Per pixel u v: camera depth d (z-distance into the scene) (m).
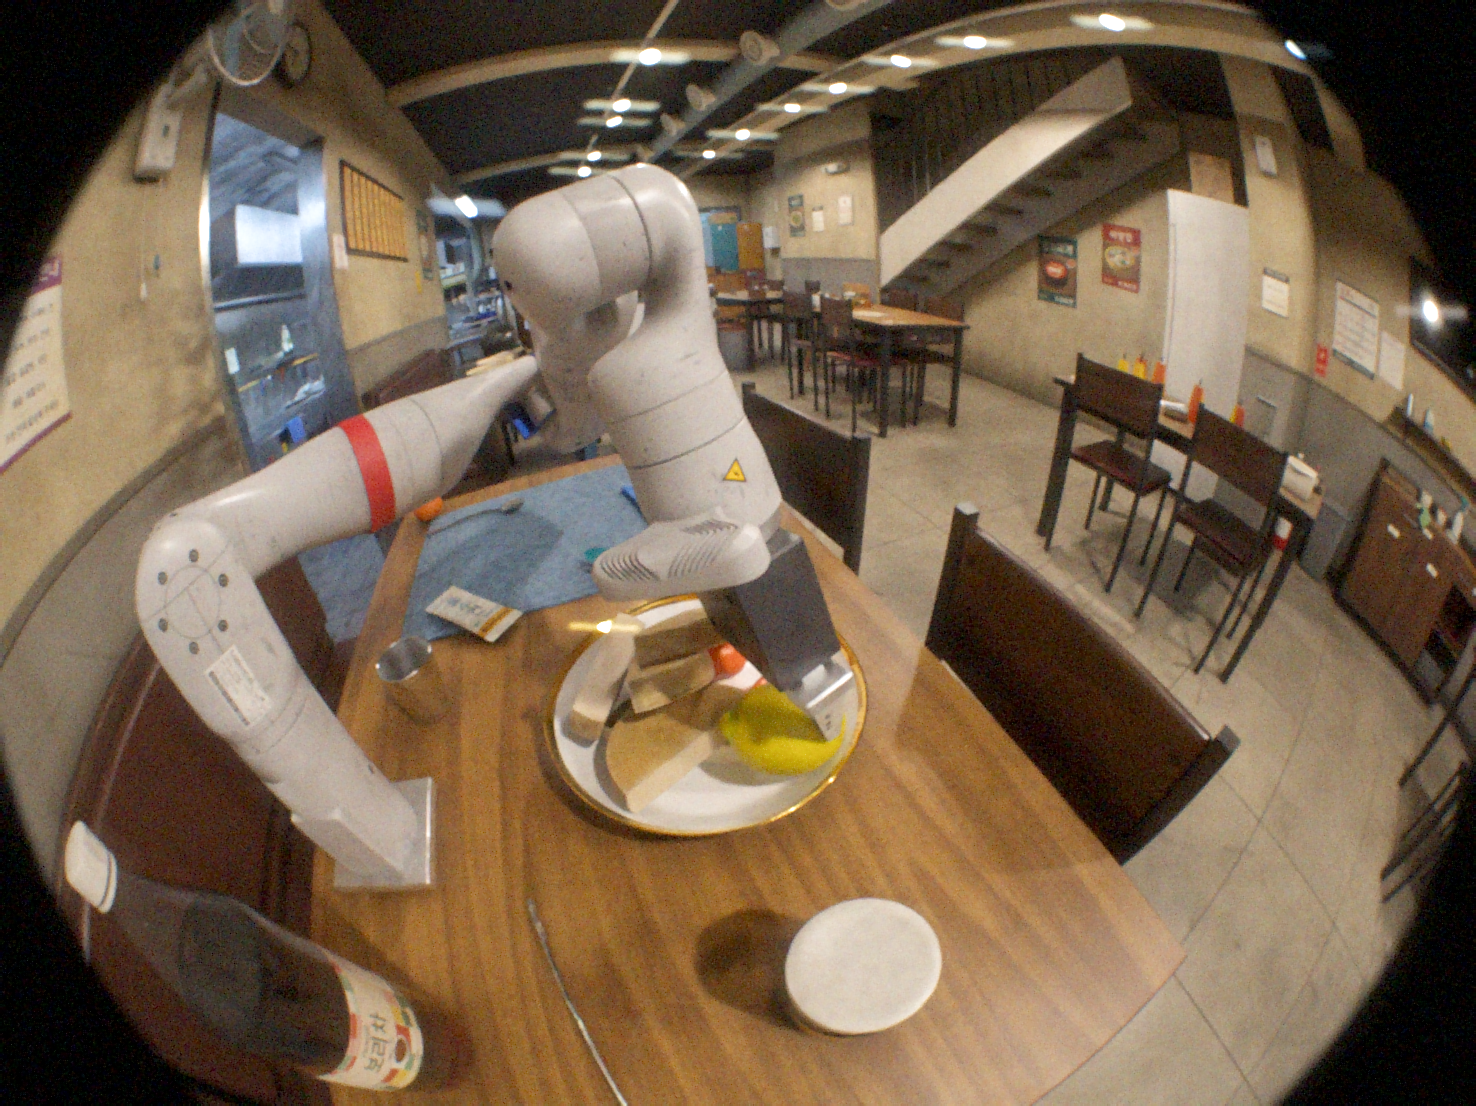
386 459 0.290
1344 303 0.737
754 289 4.115
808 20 1.277
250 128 0.629
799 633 0.288
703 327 0.223
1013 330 3.684
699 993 0.255
